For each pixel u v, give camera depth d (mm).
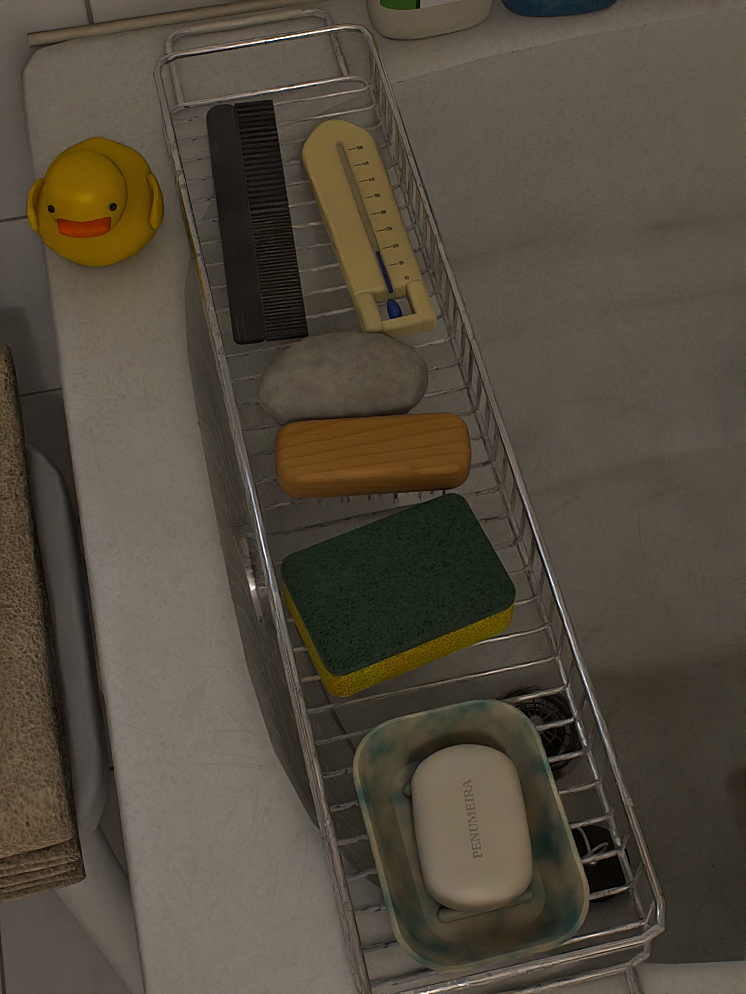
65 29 956
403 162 870
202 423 820
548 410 1246
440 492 1244
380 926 670
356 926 627
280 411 776
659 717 1157
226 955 664
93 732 872
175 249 870
